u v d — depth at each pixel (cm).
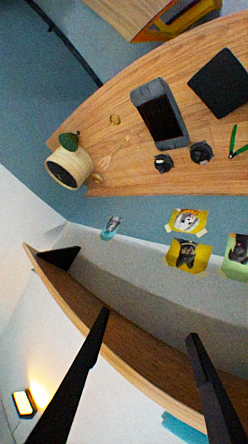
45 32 64.1
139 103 37.1
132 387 25.2
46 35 65.7
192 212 50.7
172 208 57.6
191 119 36.9
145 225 60.5
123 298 45.5
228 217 41.2
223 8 28.8
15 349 53.9
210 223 44.0
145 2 19.0
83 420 21.1
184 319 31.6
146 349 21.9
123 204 78.6
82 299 37.3
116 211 78.3
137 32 28.6
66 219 104.5
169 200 61.2
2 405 29.6
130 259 54.3
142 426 16.3
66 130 66.7
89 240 76.3
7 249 75.8
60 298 29.5
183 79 28.2
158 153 54.8
